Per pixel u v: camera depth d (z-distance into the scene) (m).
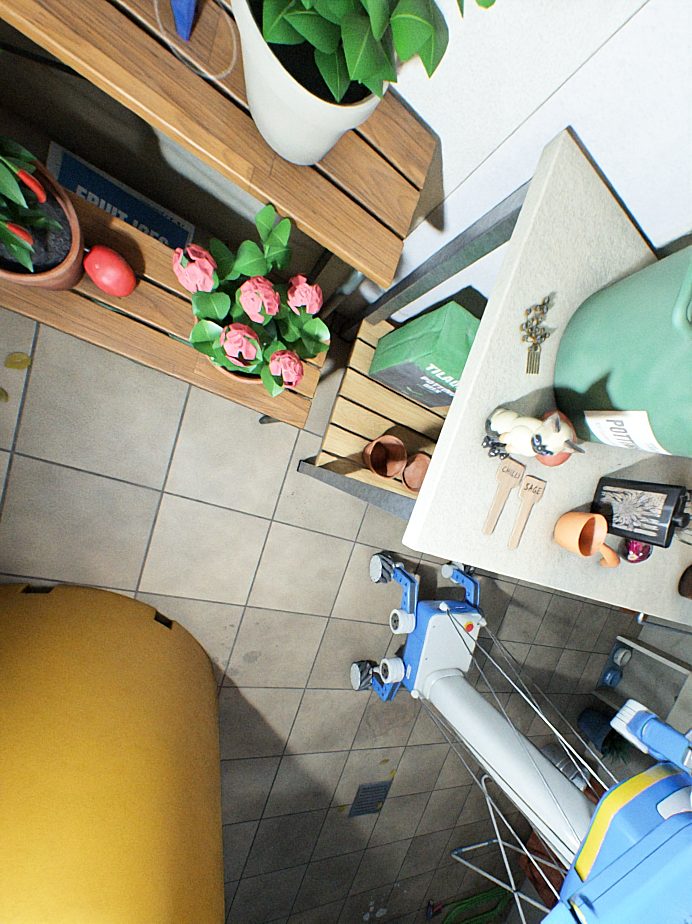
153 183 0.833
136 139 0.714
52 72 0.627
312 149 0.399
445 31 0.266
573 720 2.609
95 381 0.935
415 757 1.929
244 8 0.287
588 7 0.338
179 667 1.003
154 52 0.357
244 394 0.716
